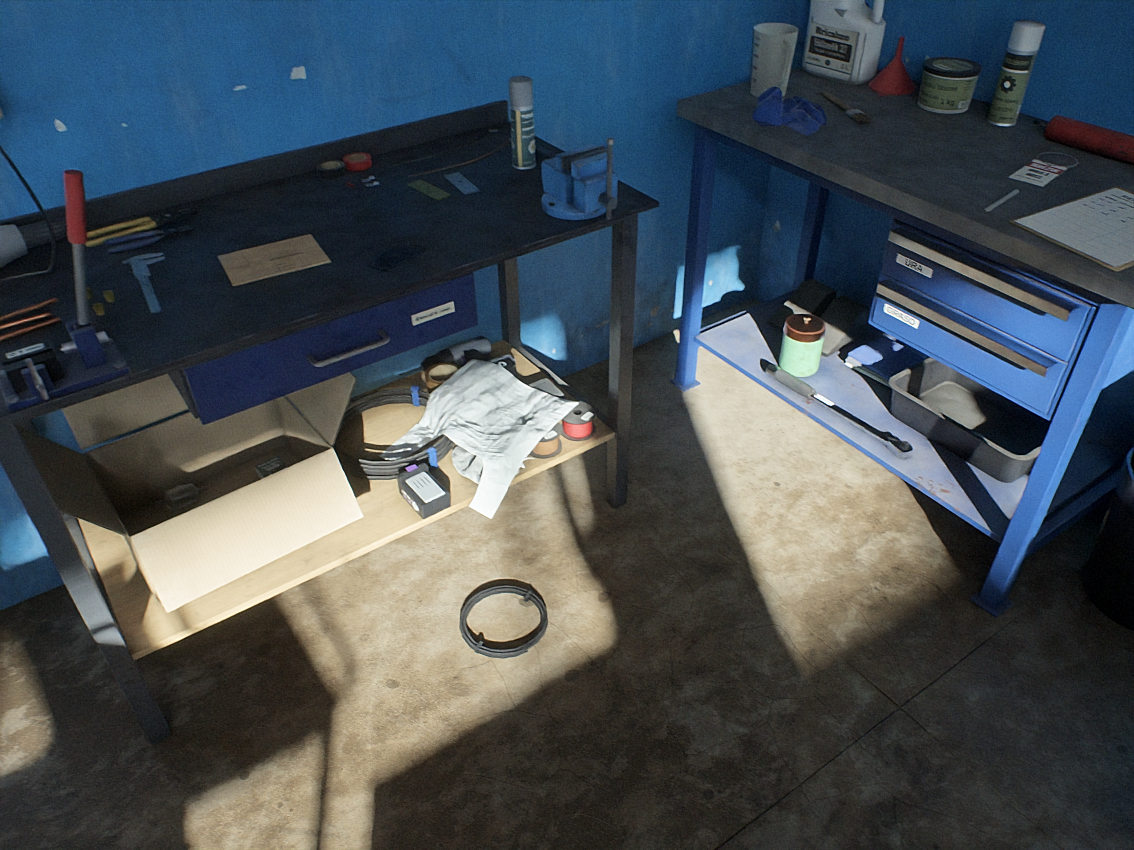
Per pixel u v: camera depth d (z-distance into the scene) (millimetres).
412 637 2047
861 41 2264
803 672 1959
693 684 1938
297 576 1853
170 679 1966
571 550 2254
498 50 2132
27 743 1847
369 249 1693
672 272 2893
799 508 2362
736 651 2005
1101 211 1721
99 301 1554
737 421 2656
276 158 1931
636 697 1914
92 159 1747
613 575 2187
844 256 2792
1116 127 2004
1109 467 2193
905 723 1857
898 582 2157
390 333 1666
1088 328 1649
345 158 1997
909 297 1916
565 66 2263
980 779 1757
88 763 1810
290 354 1566
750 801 1728
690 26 2427
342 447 2180
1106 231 1655
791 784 1754
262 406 2087
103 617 1610
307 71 1899
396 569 2212
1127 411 2225
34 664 2003
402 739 1843
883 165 1923
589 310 2761
